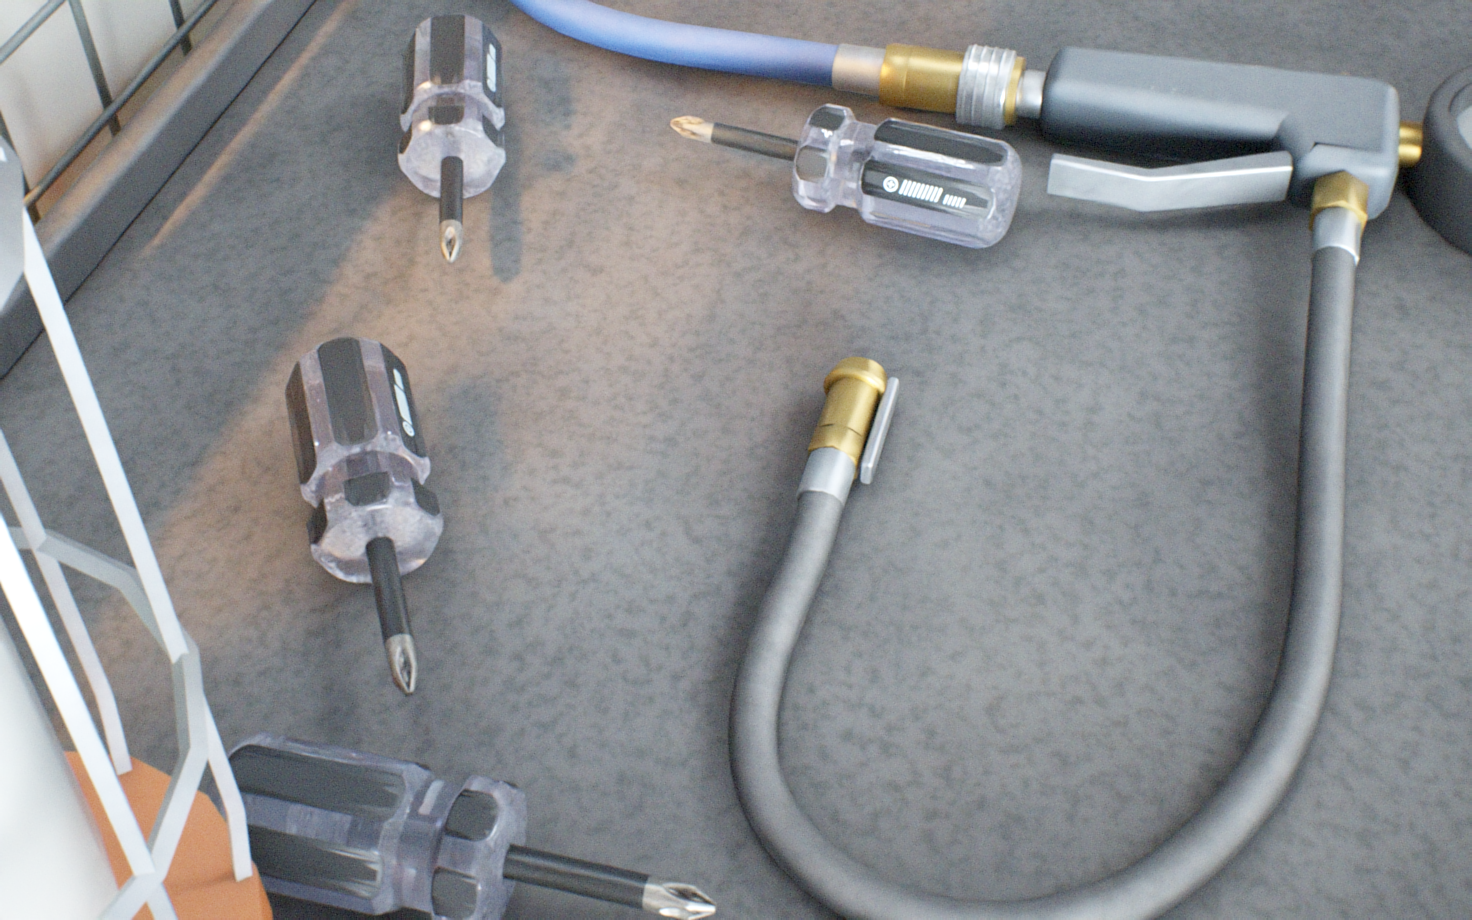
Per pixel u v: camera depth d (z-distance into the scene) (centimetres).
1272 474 45.6
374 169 55.9
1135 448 46.4
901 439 46.9
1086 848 38.2
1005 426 47.1
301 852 36.1
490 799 36.1
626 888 35.8
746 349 49.5
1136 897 36.2
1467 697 40.7
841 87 57.0
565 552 44.4
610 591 43.5
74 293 52.1
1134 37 59.8
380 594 41.4
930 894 36.5
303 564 44.4
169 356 50.0
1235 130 52.9
